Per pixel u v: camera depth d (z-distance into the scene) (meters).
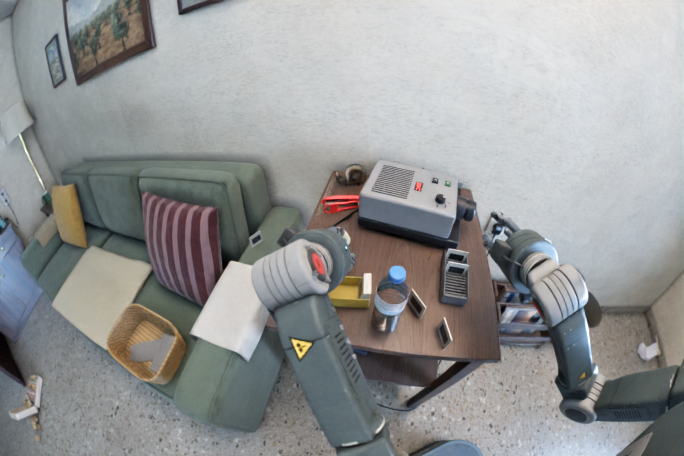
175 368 0.689
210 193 0.798
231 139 0.938
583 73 0.472
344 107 0.776
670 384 0.099
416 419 0.941
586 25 0.365
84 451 0.525
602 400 0.233
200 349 0.618
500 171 0.796
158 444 0.743
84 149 1.149
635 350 0.898
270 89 0.772
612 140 0.560
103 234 1.183
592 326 0.928
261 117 0.852
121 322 0.718
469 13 0.490
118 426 0.739
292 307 0.271
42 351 0.861
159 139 0.997
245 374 0.673
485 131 0.718
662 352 0.725
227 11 0.587
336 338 0.268
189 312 0.875
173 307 0.888
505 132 0.699
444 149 0.799
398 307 0.412
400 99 0.721
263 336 0.794
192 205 0.761
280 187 1.061
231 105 0.834
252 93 0.791
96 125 0.990
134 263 0.986
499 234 0.940
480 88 0.632
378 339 0.485
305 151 0.919
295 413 0.972
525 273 0.341
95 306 0.809
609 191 0.685
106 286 0.896
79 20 0.509
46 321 1.047
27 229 1.220
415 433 0.892
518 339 1.062
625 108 0.464
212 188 0.797
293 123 0.849
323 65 0.691
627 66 0.369
